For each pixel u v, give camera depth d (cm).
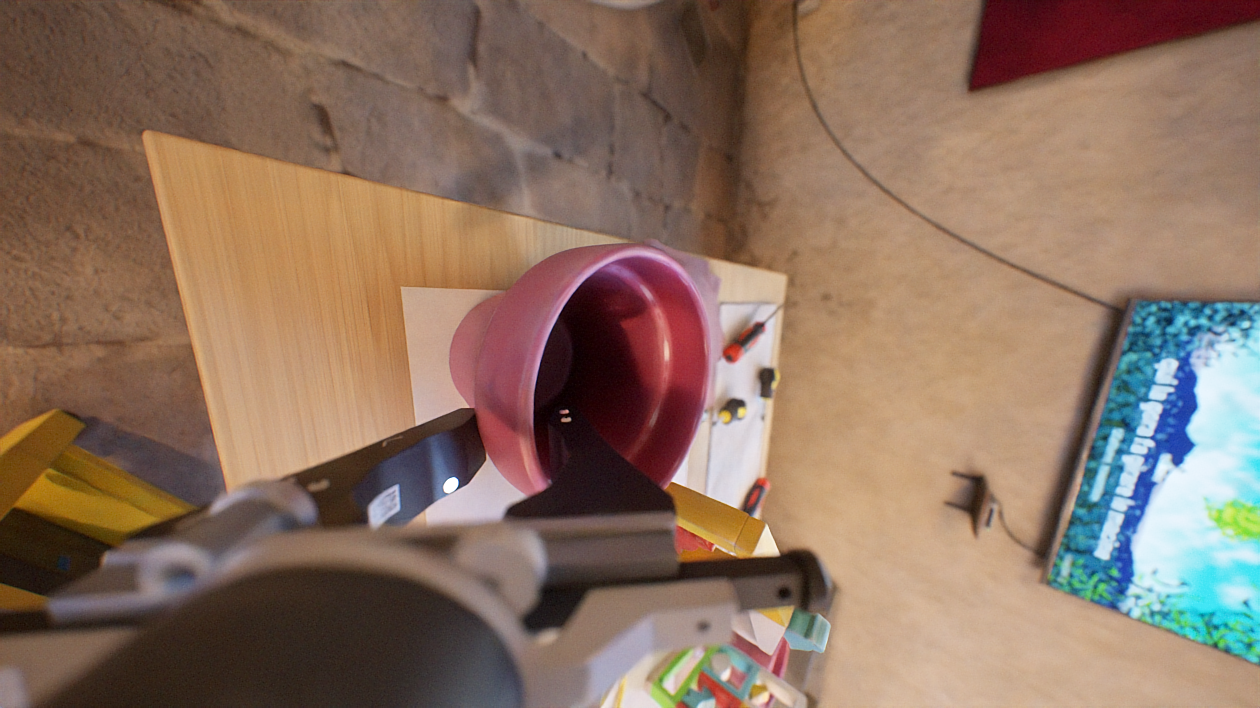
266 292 15.3
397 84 71.8
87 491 43.4
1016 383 128.0
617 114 117.9
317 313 16.6
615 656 6.1
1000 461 133.7
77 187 47.3
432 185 79.2
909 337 146.3
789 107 163.1
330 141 65.7
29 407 47.1
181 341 56.1
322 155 64.9
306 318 16.4
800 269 169.9
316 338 16.8
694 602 6.8
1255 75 91.8
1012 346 127.3
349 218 17.0
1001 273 126.6
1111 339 112.9
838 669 185.3
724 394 53.6
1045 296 120.6
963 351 136.0
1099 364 115.1
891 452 156.2
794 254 170.7
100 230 49.1
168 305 54.4
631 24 116.5
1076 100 110.7
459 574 5.3
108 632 5.9
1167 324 101.3
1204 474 100.8
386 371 19.2
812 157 159.9
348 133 67.1
